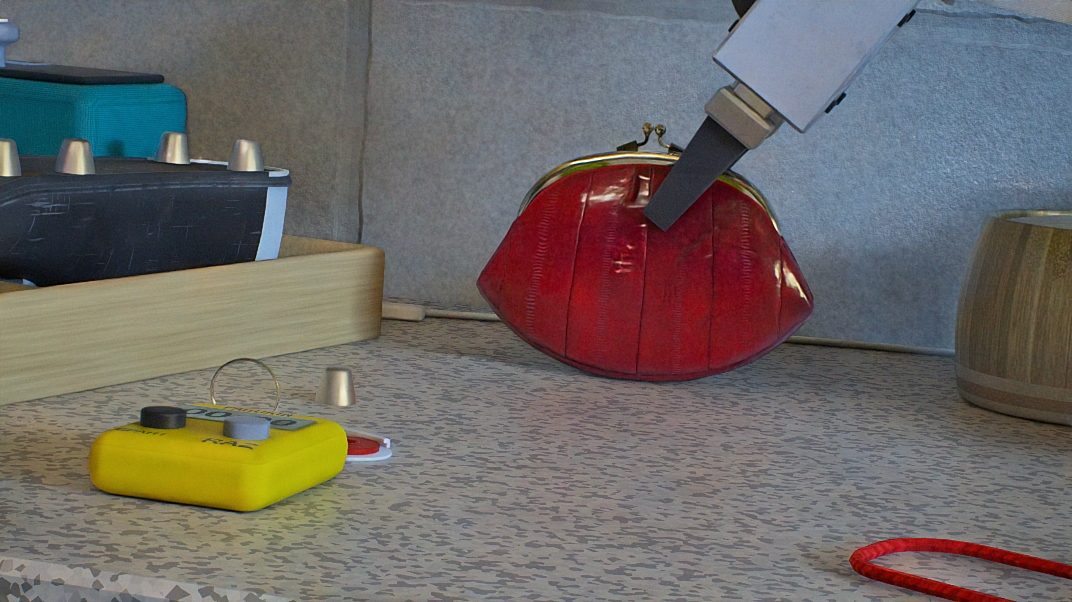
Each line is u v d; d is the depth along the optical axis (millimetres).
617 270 1104
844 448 996
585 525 831
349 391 1017
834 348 1257
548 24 1325
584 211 1107
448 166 1349
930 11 1267
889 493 916
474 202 1347
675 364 1110
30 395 978
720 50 1068
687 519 851
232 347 1090
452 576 752
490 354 1167
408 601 721
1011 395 1088
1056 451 1020
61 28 1406
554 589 745
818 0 1058
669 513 858
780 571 786
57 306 986
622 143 1320
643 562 786
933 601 762
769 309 1103
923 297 1282
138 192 1072
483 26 1336
